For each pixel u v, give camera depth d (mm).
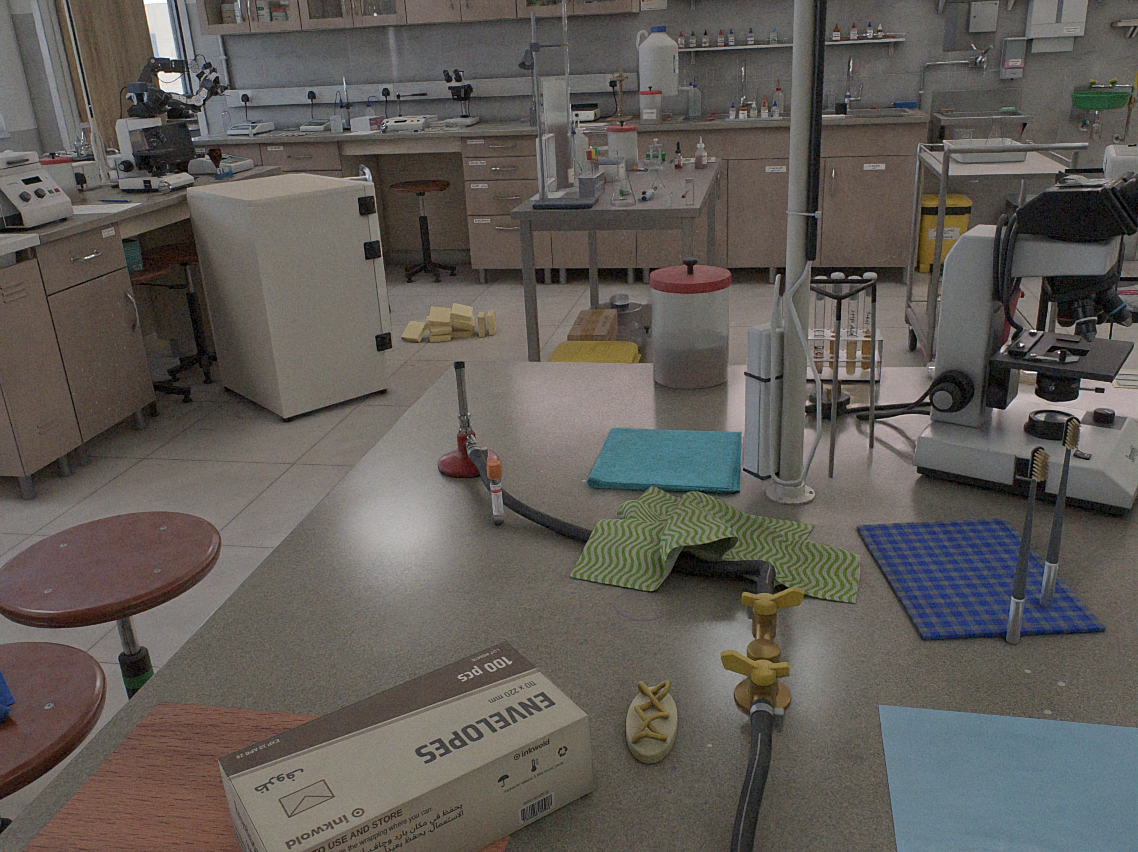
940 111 5628
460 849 683
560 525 1121
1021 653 878
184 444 3764
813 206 1049
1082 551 1038
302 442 3725
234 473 3482
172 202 3972
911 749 769
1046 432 1176
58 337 3399
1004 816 700
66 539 1781
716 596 990
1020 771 741
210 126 6544
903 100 5692
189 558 1691
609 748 788
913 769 748
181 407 4160
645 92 5364
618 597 998
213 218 3894
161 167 4238
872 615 946
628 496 1213
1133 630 903
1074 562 1018
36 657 1441
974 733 782
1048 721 791
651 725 784
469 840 685
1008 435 1191
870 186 5329
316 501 3235
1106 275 1093
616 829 707
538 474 1287
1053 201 1072
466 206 6394
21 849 717
